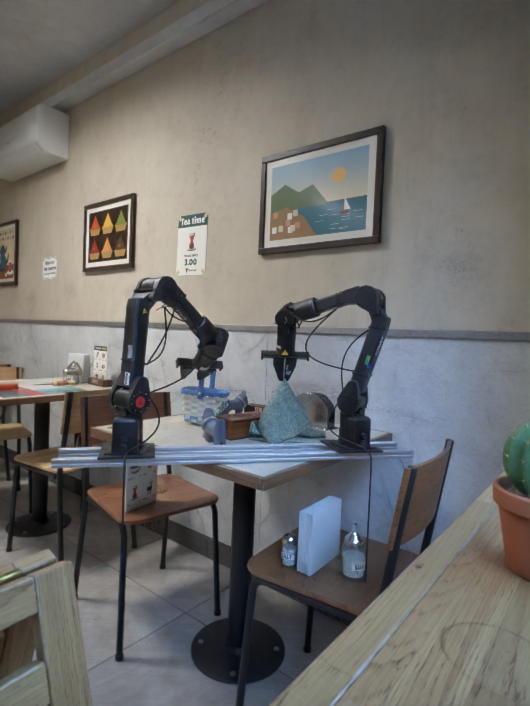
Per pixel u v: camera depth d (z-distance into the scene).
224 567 2.073
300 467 1.127
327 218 1.734
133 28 2.528
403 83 1.565
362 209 1.643
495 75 1.384
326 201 1.737
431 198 1.505
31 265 3.310
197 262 2.205
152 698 1.319
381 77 1.615
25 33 2.611
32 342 3.299
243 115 2.024
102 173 2.730
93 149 2.792
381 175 1.591
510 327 1.358
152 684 1.371
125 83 2.584
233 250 2.061
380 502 1.617
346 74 1.703
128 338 1.095
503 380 1.370
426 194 1.515
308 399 1.624
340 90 1.718
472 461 1.425
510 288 1.358
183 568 2.049
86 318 2.841
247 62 2.010
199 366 1.375
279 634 1.625
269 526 1.930
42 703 0.437
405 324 1.560
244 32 2.021
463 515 0.631
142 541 2.293
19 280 3.433
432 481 1.066
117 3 2.339
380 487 1.617
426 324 1.515
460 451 1.447
